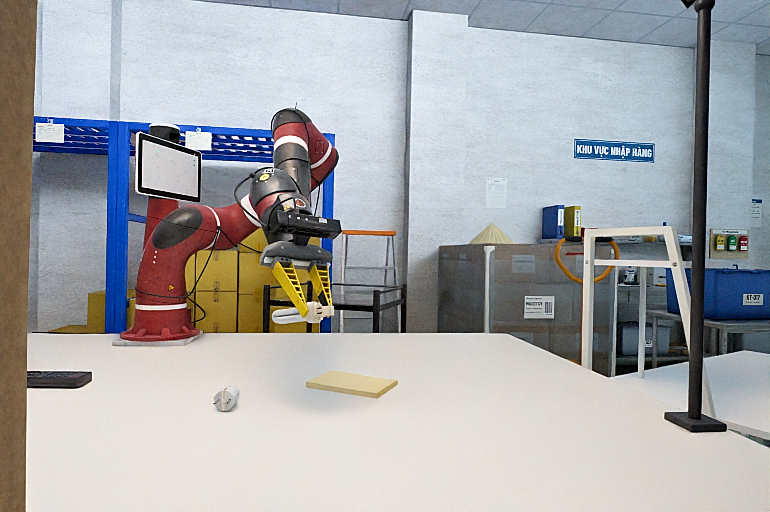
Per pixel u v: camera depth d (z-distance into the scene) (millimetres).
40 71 3974
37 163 3976
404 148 4441
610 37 4680
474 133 4541
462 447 638
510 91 4591
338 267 4358
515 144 4603
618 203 4771
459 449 631
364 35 4376
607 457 615
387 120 4415
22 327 102
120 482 523
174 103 4134
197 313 3533
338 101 4346
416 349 1295
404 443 647
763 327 2348
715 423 719
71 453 594
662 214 4845
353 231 3509
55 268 3810
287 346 1299
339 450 620
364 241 4392
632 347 4310
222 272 3549
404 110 4438
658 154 4833
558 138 4669
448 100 4284
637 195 4802
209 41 4173
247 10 4219
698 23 740
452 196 4296
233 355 1172
